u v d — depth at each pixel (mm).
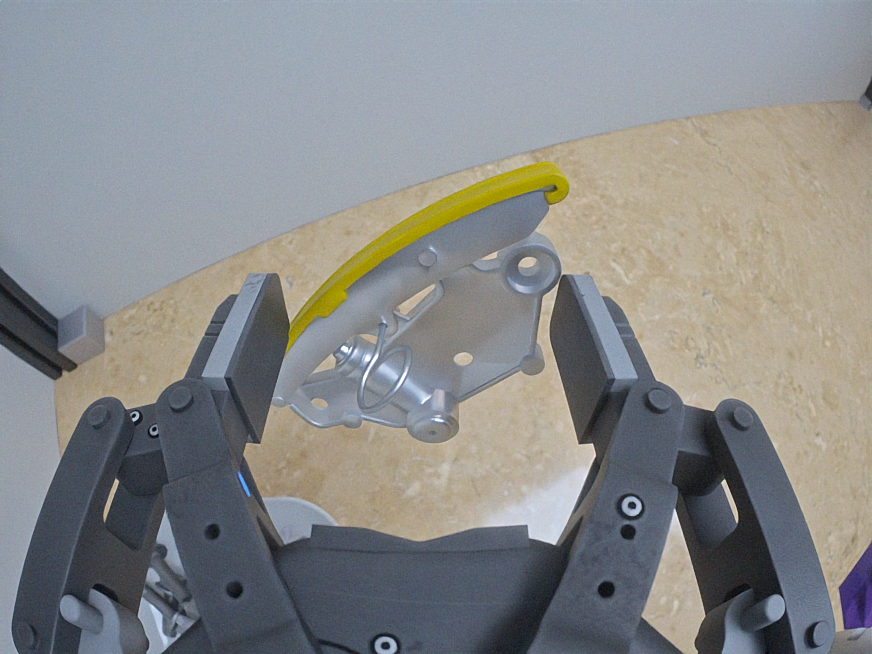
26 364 277
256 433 90
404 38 270
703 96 460
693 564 70
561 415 315
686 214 406
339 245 382
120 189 257
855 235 415
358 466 298
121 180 252
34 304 273
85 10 136
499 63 322
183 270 361
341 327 116
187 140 259
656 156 445
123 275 324
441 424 127
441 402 130
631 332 96
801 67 464
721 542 62
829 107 601
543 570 53
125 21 161
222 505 52
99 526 54
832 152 507
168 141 251
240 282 366
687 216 405
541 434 309
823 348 335
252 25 212
